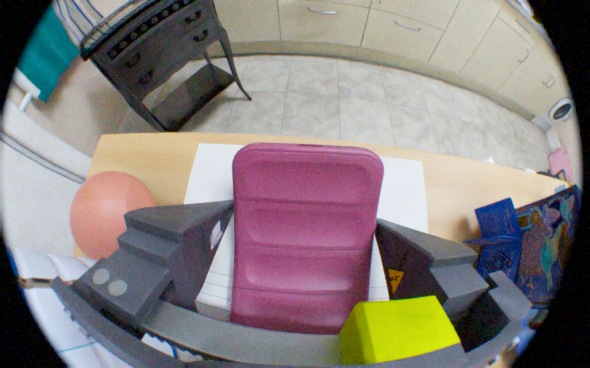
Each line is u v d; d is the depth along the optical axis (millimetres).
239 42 1153
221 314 98
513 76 724
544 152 897
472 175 121
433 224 111
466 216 111
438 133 979
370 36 943
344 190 94
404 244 69
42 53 229
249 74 1168
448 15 627
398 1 676
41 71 254
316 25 939
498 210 81
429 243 62
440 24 704
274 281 95
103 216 67
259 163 92
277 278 96
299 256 97
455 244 59
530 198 107
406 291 58
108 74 401
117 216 72
